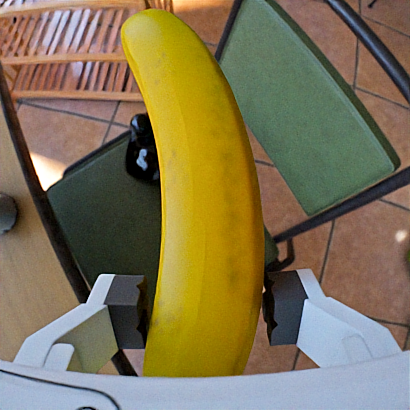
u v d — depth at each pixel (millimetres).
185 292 83
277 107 464
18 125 451
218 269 83
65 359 62
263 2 374
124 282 93
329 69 353
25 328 377
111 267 637
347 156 387
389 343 62
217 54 527
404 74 269
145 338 92
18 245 397
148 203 661
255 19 403
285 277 93
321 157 432
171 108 97
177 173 92
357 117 347
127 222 652
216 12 1290
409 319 1054
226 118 94
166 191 93
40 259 394
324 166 435
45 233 400
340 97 354
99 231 650
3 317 379
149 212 658
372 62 1251
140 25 110
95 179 669
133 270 634
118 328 86
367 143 350
